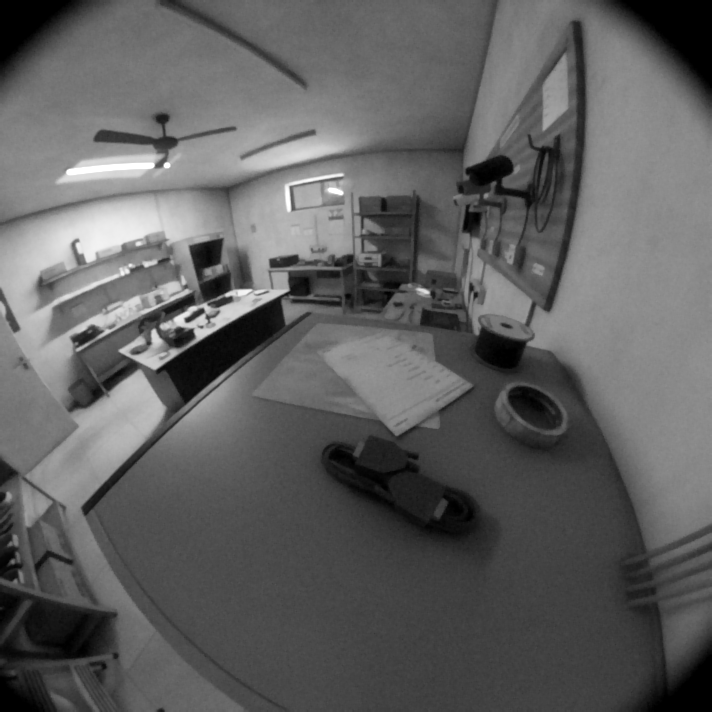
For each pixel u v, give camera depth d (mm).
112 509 139
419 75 742
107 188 1427
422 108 1169
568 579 83
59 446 1325
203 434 231
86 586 466
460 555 124
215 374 1686
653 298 113
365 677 63
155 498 159
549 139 240
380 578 118
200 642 71
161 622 75
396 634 85
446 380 293
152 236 2348
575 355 273
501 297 737
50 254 1230
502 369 306
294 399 278
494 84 471
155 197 2278
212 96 777
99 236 1757
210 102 836
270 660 70
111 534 118
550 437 175
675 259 75
